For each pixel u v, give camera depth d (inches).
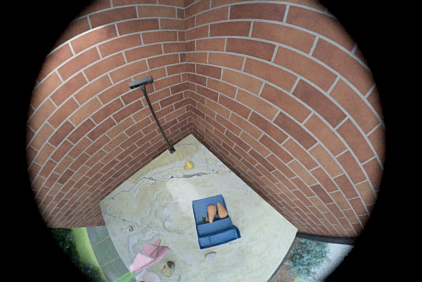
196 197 23.14
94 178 15.18
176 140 38.99
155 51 12.01
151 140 28.25
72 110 5.58
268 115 13.01
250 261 10.64
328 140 5.93
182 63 18.39
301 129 9.26
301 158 10.97
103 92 9.68
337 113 3.78
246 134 19.60
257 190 28.45
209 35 10.06
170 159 30.00
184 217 19.44
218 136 29.20
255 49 7.77
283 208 20.56
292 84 7.31
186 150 32.51
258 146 18.57
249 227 17.45
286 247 10.74
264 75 9.58
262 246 13.10
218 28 8.19
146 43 9.52
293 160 12.59
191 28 10.44
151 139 28.00
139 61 11.40
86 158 11.59
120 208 17.41
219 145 31.99
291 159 12.91
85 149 10.81
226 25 7.15
